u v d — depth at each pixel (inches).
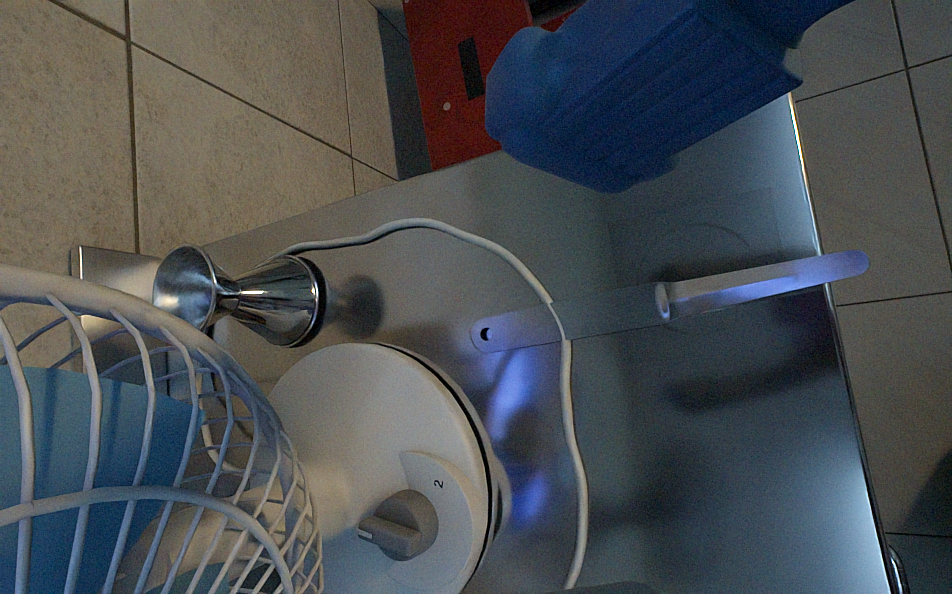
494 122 3.30
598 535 9.12
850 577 7.45
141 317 5.05
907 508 32.44
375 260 11.76
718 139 8.57
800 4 2.45
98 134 15.03
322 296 12.45
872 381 33.54
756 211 8.25
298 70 24.04
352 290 12.03
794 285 7.24
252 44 21.49
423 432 9.99
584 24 3.07
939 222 32.56
